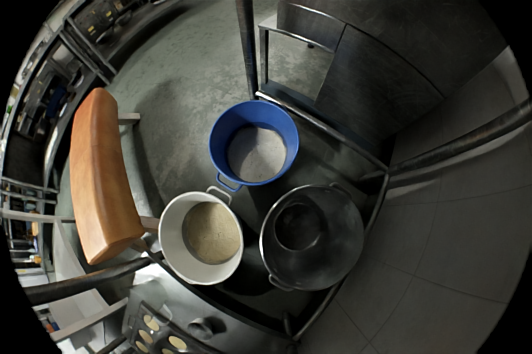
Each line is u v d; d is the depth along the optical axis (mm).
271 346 335
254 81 461
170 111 737
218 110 736
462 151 174
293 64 809
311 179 674
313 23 286
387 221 440
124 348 365
